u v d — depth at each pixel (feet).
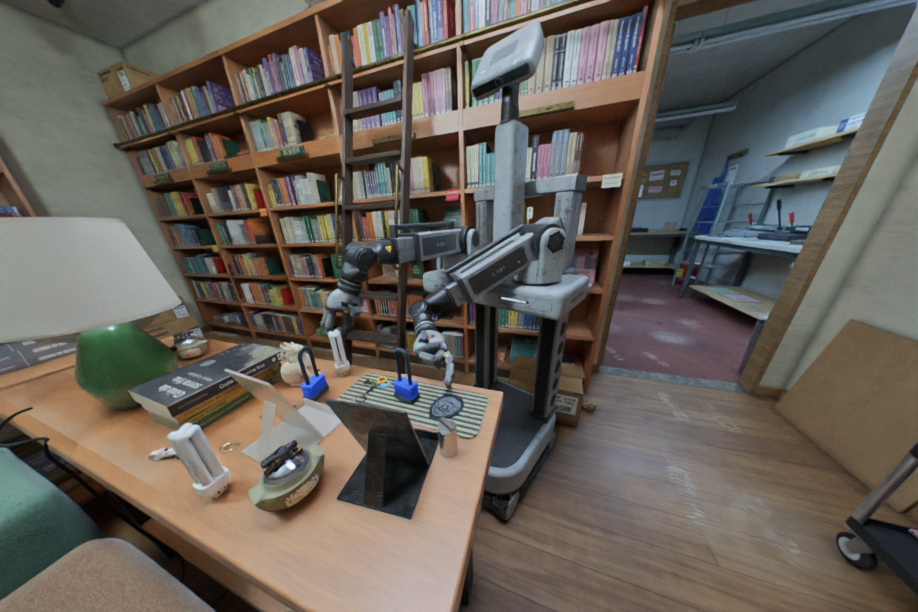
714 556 2.906
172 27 6.899
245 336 9.744
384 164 5.423
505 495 3.350
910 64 3.397
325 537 1.049
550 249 2.287
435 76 4.520
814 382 4.411
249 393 1.930
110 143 7.741
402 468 1.316
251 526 1.101
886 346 3.662
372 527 1.076
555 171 4.434
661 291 12.709
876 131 3.689
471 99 4.631
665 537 3.098
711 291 10.228
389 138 4.994
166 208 8.558
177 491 1.269
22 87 6.389
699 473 3.830
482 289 2.387
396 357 1.733
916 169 3.586
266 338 9.374
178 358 2.550
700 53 8.860
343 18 4.827
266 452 1.467
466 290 2.338
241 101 6.051
